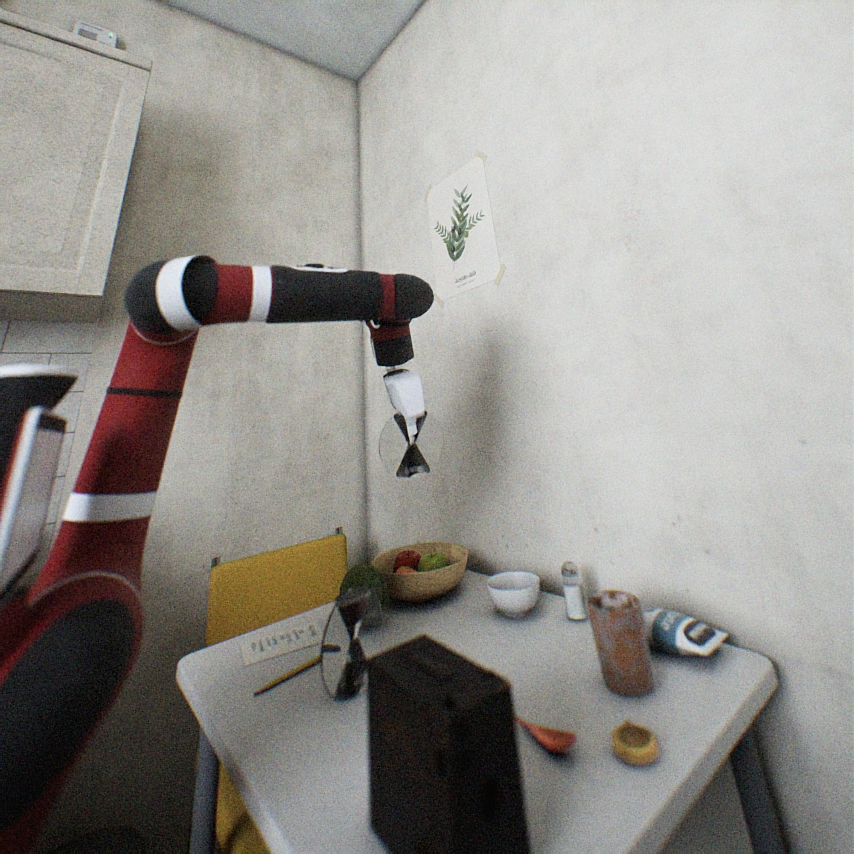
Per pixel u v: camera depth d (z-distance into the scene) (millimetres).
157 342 701
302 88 2088
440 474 1314
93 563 555
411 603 969
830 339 689
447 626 849
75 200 1102
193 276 618
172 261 627
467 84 1561
